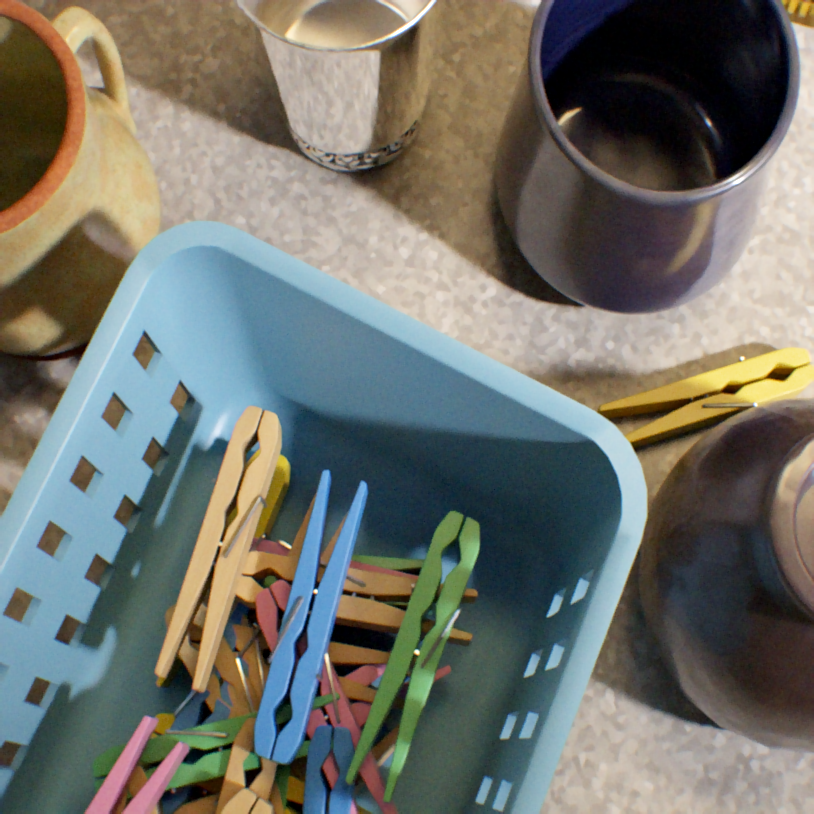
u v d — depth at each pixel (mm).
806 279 395
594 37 387
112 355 302
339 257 399
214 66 418
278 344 345
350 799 319
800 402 328
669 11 372
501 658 363
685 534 320
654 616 339
